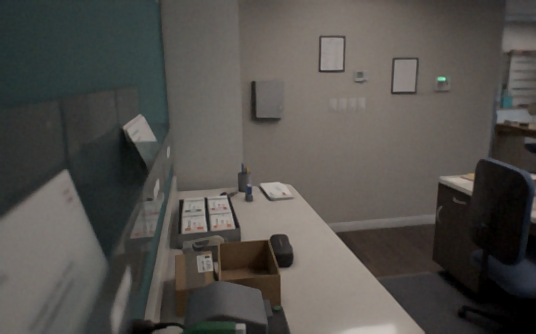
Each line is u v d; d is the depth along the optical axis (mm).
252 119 3411
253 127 3428
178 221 1509
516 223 1877
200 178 2061
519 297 1947
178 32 1891
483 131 3926
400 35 3536
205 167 2054
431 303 2626
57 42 389
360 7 3407
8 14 283
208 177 2069
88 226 377
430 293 2746
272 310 880
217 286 840
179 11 1873
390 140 3733
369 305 1001
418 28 3558
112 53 666
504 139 5937
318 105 3511
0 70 267
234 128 2043
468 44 3695
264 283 967
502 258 1969
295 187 3630
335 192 3727
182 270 1040
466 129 3881
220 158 2061
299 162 3586
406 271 3054
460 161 3943
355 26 3433
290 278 1134
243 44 3265
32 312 239
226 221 1439
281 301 1020
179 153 2011
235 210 1707
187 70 1935
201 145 2026
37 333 237
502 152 5978
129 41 862
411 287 2826
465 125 3869
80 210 370
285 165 3564
